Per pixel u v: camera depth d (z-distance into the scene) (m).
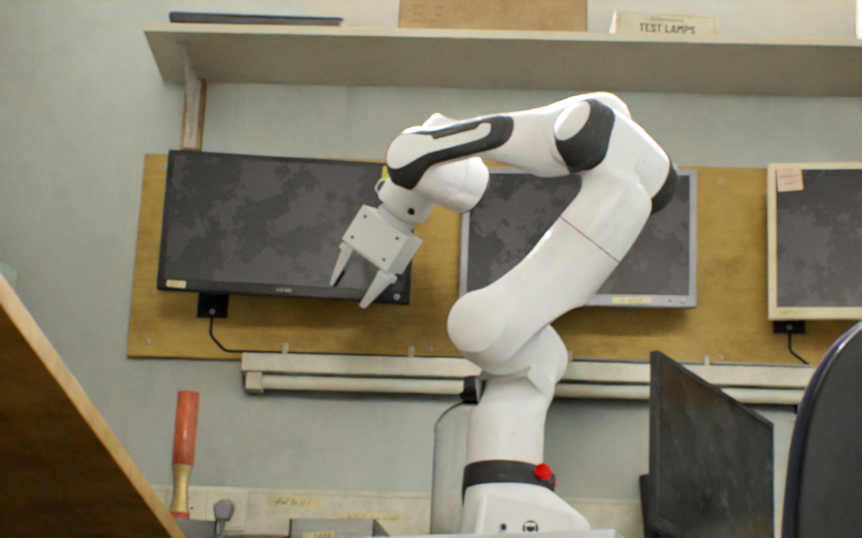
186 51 4.285
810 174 4.150
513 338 3.176
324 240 4.143
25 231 4.343
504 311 3.164
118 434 4.202
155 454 4.186
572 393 4.136
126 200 4.357
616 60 4.252
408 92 4.411
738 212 4.284
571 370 4.138
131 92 4.432
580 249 3.207
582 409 4.185
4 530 3.162
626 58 4.241
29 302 4.295
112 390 4.230
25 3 4.505
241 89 4.426
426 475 4.154
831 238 4.104
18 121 4.420
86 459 2.737
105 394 4.228
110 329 4.271
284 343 4.222
